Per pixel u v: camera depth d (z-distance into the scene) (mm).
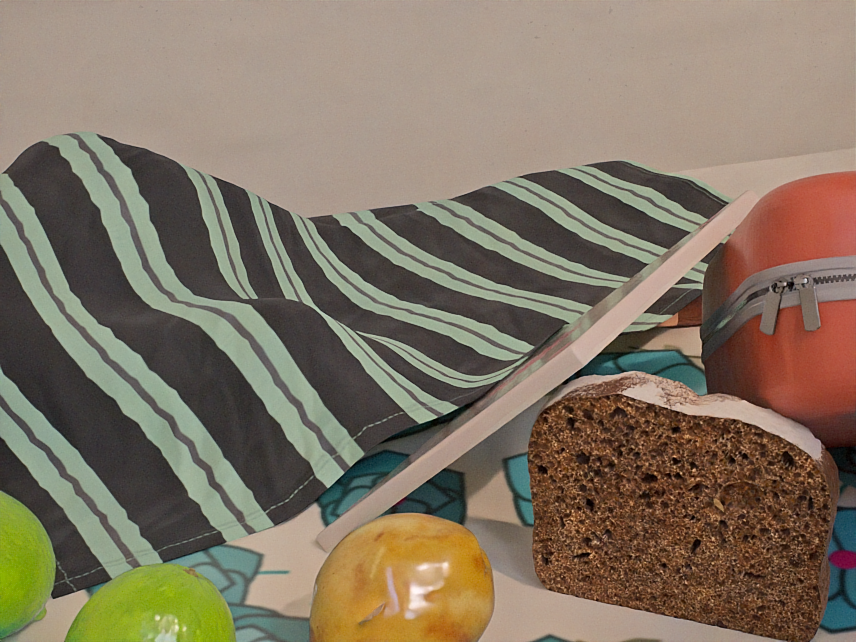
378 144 1026
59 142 788
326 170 1023
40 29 937
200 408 693
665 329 808
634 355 785
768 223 564
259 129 999
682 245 630
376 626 546
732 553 583
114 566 638
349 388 683
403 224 911
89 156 777
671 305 784
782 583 581
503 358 767
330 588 557
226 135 995
